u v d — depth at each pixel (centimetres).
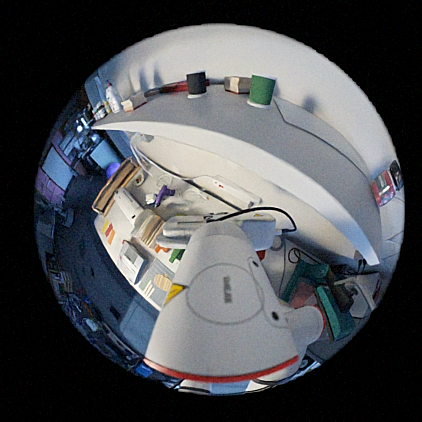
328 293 22.8
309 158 6.0
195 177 67.2
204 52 7.3
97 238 126.5
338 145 7.4
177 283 5.5
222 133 6.6
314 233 42.6
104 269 108.2
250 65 9.0
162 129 8.7
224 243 8.6
